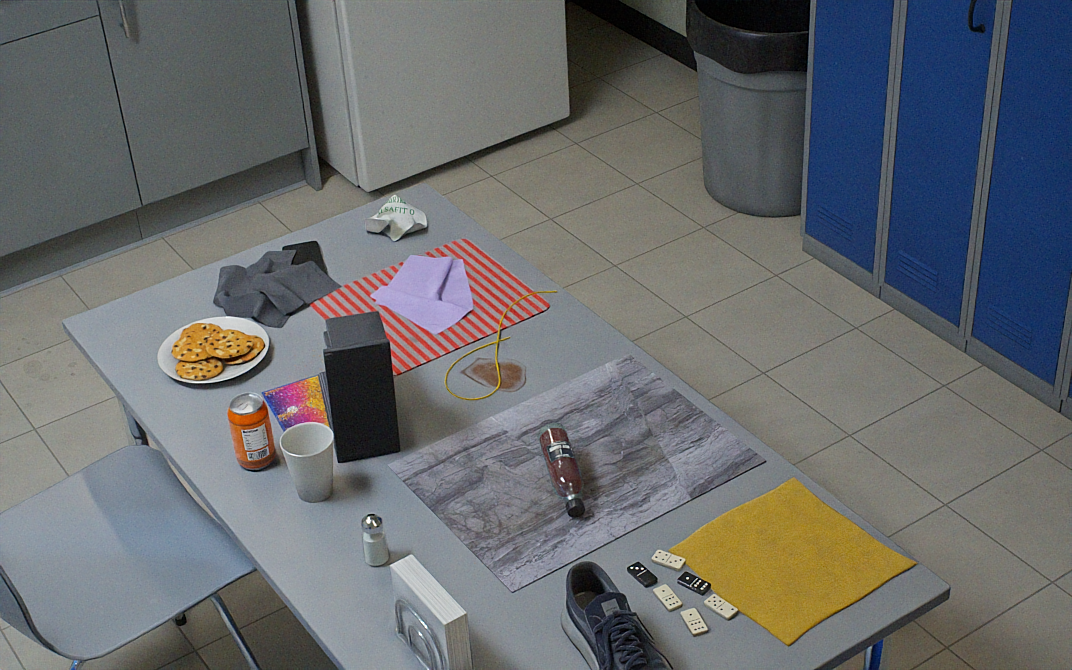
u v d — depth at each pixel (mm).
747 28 4810
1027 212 3794
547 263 4593
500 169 5016
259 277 3203
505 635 2458
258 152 4784
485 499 2698
